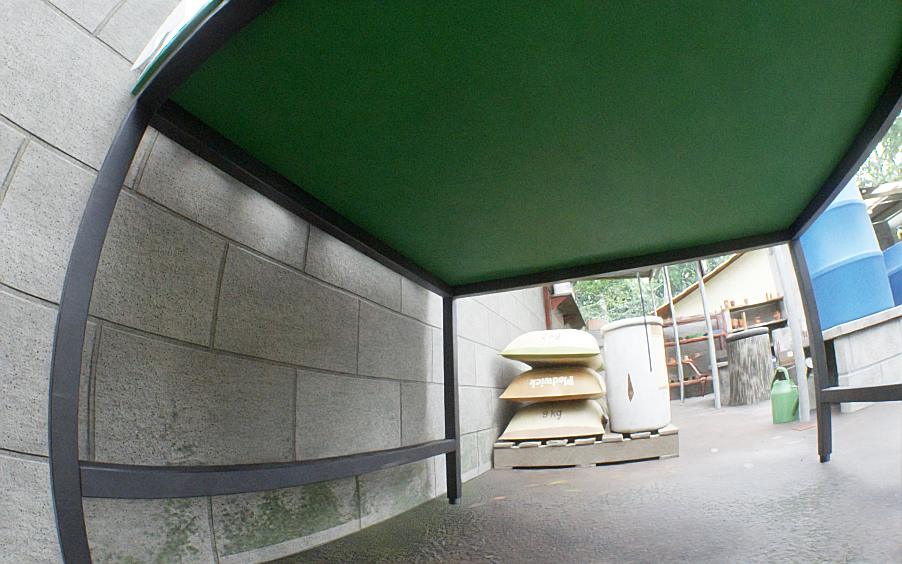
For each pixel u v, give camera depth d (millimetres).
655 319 1571
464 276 1165
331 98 456
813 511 394
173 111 399
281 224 724
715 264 21523
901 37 197
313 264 803
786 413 1313
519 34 373
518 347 1818
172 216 480
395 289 1118
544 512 873
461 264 1067
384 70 420
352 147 562
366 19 344
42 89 238
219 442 487
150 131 437
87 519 227
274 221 706
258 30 331
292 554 537
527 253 1003
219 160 495
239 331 584
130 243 403
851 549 216
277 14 316
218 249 566
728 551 404
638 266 1028
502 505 978
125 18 352
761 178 622
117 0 326
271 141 524
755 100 423
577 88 453
